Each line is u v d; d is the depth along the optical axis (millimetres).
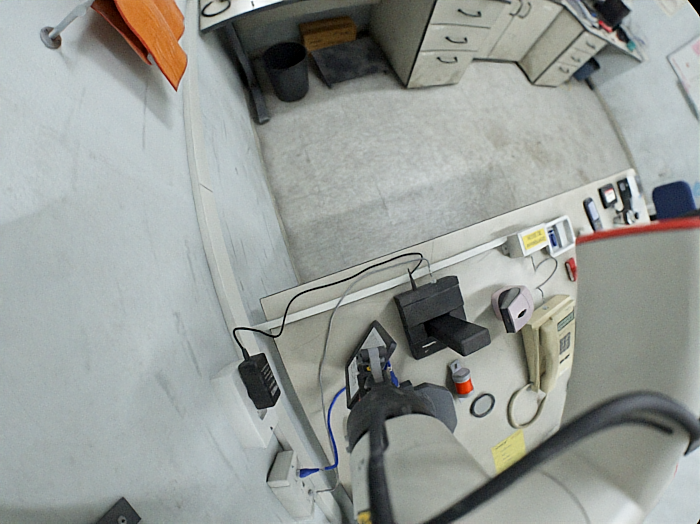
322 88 1221
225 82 766
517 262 443
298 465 306
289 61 1064
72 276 113
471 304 440
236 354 349
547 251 441
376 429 88
